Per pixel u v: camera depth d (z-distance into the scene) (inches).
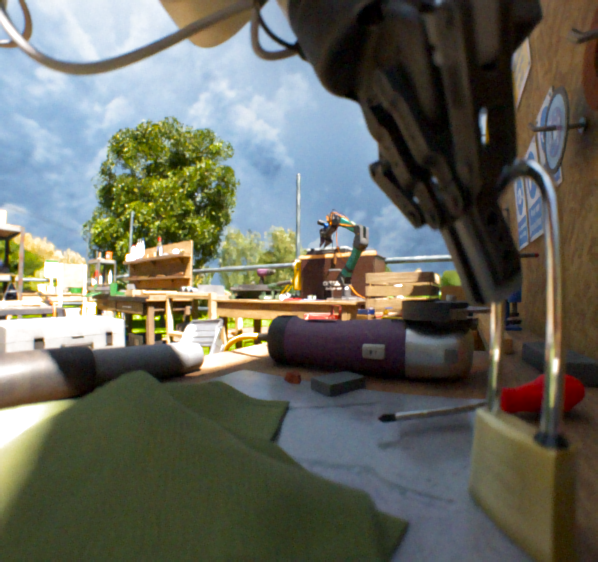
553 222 3.57
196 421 5.13
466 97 3.38
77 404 5.07
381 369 14.38
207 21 5.47
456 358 12.18
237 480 3.81
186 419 5.03
